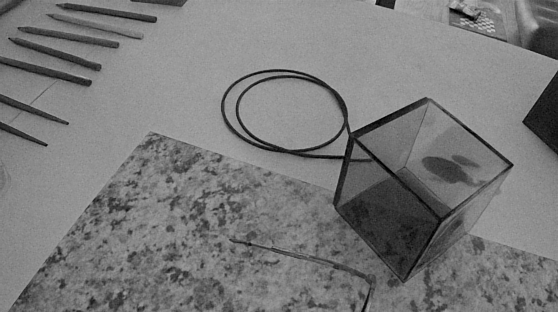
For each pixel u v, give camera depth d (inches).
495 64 18.67
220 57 17.57
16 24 19.32
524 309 10.32
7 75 16.32
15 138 13.80
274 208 12.39
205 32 18.92
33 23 19.36
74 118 14.64
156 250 11.19
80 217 11.72
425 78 17.39
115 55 17.44
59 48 17.77
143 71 16.71
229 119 14.96
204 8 20.52
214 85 16.25
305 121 15.09
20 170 12.82
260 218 12.12
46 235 11.25
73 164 13.15
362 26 20.05
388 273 11.07
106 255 10.95
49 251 10.91
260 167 13.45
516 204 12.93
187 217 12.00
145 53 17.60
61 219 11.67
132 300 10.13
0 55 17.37
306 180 13.24
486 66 18.47
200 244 11.42
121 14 19.57
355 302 10.46
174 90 15.94
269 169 13.47
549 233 12.15
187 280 10.65
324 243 11.65
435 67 18.03
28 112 14.76
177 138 14.20
